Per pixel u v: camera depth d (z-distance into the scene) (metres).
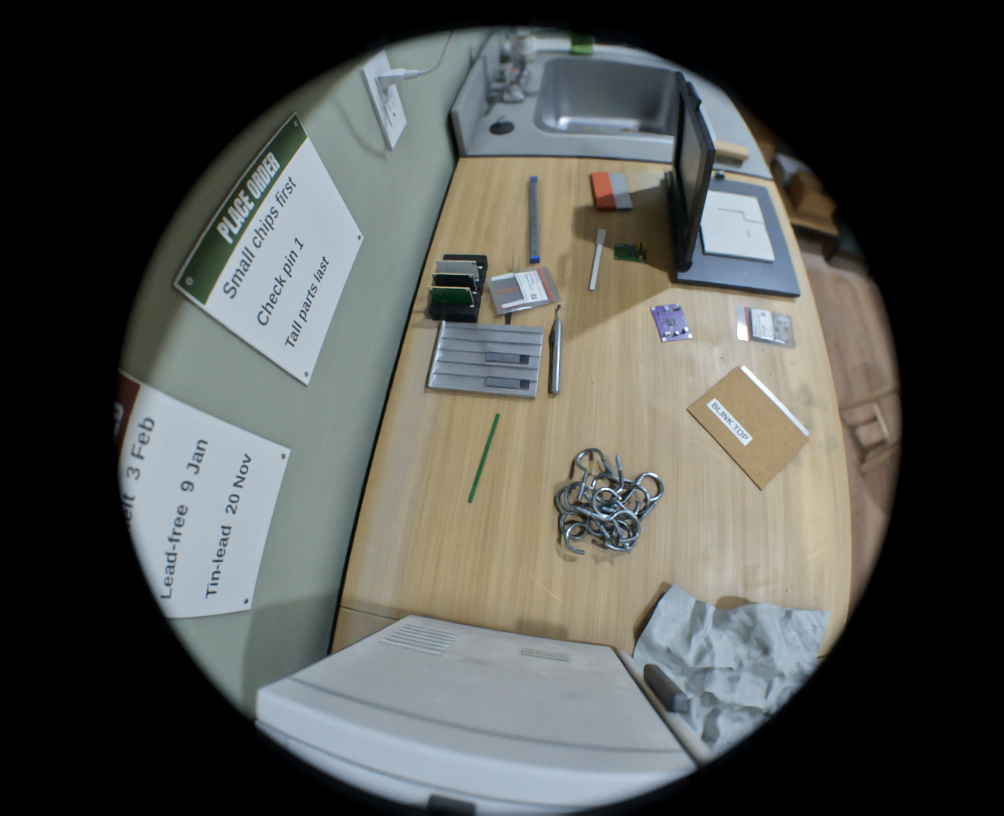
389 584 0.398
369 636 0.280
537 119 0.670
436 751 0.138
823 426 0.411
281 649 0.314
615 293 0.504
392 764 0.136
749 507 0.389
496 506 0.417
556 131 0.649
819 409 0.419
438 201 0.617
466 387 0.464
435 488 0.431
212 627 0.231
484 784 0.130
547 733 0.165
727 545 0.378
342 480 0.416
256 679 0.274
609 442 0.431
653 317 0.485
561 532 0.401
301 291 0.307
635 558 0.384
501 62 0.798
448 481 0.433
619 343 0.476
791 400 0.427
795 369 0.440
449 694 0.198
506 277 0.512
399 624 0.330
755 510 0.387
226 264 0.223
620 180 0.580
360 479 0.458
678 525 0.391
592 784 0.126
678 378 0.451
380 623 0.383
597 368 0.466
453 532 0.412
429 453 0.447
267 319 0.271
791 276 0.475
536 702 0.203
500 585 0.388
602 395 0.453
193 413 0.213
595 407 0.448
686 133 0.441
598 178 0.581
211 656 0.224
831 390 0.425
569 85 0.853
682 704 0.197
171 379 0.196
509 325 0.490
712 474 0.406
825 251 1.570
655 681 0.231
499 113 0.694
